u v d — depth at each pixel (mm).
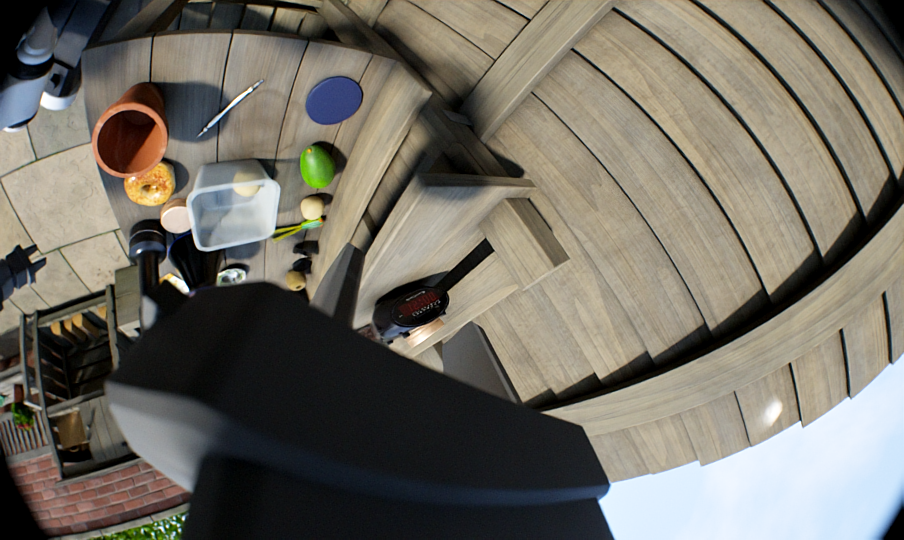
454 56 458
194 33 149
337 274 71
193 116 243
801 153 155
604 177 359
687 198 286
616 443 418
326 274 93
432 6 447
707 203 271
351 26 482
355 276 78
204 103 241
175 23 287
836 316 134
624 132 318
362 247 770
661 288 335
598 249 383
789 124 157
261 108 319
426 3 453
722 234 264
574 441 62
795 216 185
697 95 236
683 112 255
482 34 402
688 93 243
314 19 589
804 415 170
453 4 418
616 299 388
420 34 493
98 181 485
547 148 399
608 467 429
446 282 606
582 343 428
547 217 432
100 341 842
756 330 226
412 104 388
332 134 461
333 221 647
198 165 313
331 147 489
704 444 298
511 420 51
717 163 244
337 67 340
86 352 705
